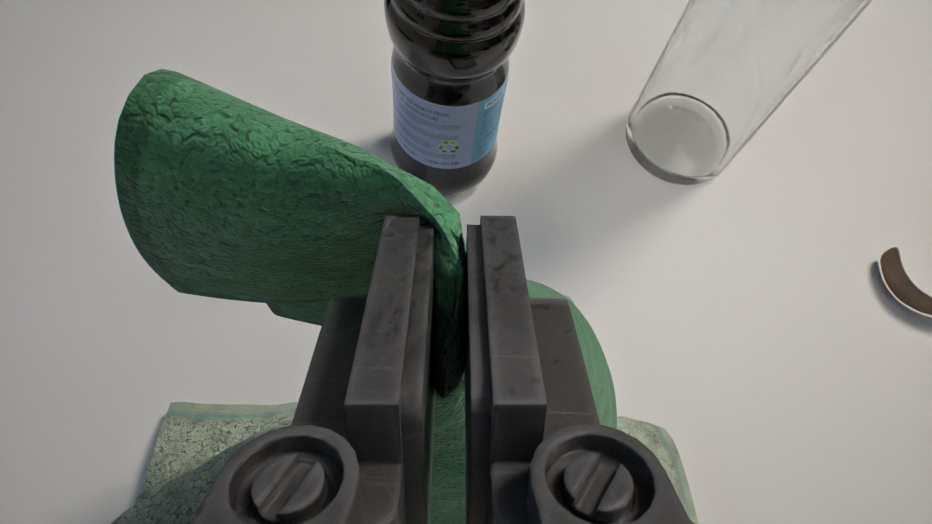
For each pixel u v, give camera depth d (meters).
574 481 0.053
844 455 0.302
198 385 0.287
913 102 0.401
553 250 0.333
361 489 0.055
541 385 0.059
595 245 0.337
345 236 0.100
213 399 0.285
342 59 0.372
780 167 0.370
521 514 0.056
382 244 0.080
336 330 0.077
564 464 0.056
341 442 0.055
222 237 0.100
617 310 0.322
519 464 0.060
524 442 0.059
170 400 0.283
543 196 0.346
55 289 0.299
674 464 0.273
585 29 0.401
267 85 0.359
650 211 0.349
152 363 0.289
